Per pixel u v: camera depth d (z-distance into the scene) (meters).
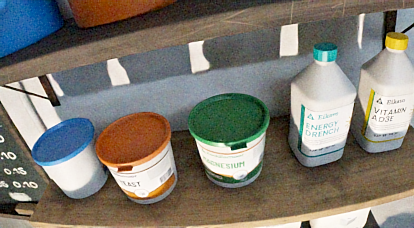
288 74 0.465
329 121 0.323
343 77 0.306
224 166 0.364
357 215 0.436
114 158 0.374
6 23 0.291
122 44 0.216
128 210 0.411
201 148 0.378
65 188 0.444
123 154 0.377
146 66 0.501
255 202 0.357
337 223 0.460
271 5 0.180
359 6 0.166
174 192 0.421
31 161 0.700
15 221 1.002
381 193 0.285
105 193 0.459
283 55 0.447
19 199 0.843
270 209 0.338
